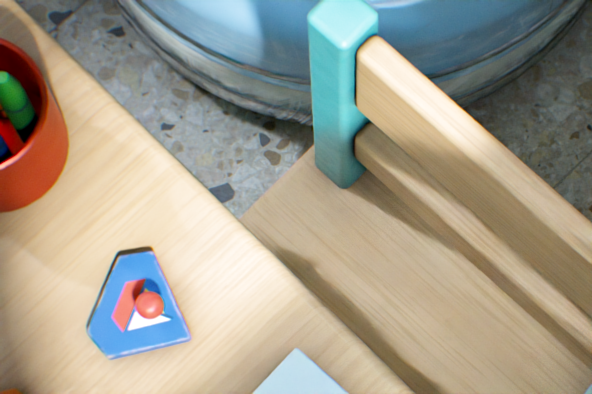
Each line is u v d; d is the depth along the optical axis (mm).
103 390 903
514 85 1489
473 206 983
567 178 1469
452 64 1341
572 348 1064
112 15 1489
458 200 1058
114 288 909
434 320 1145
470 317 1147
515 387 1136
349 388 909
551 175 1469
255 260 924
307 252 1153
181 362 908
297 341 914
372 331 1142
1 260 918
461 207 1057
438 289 1151
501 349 1142
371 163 1079
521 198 910
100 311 905
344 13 920
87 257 920
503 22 1300
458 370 1138
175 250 924
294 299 920
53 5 1489
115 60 1478
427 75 1344
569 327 1041
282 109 1415
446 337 1143
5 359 905
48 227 924
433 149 955
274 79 1353
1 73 839
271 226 1157
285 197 1163
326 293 1147
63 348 907
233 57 1336
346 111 1014
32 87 927
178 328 905
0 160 876
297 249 1154
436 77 1352
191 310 916
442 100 920
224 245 925
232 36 1291
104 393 902
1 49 884
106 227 925
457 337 1143
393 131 986
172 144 1461
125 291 908
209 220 929
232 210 1449
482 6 1268
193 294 918
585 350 1045
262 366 910
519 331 1146
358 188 1166
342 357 913
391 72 923
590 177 1470
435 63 1325
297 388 894
